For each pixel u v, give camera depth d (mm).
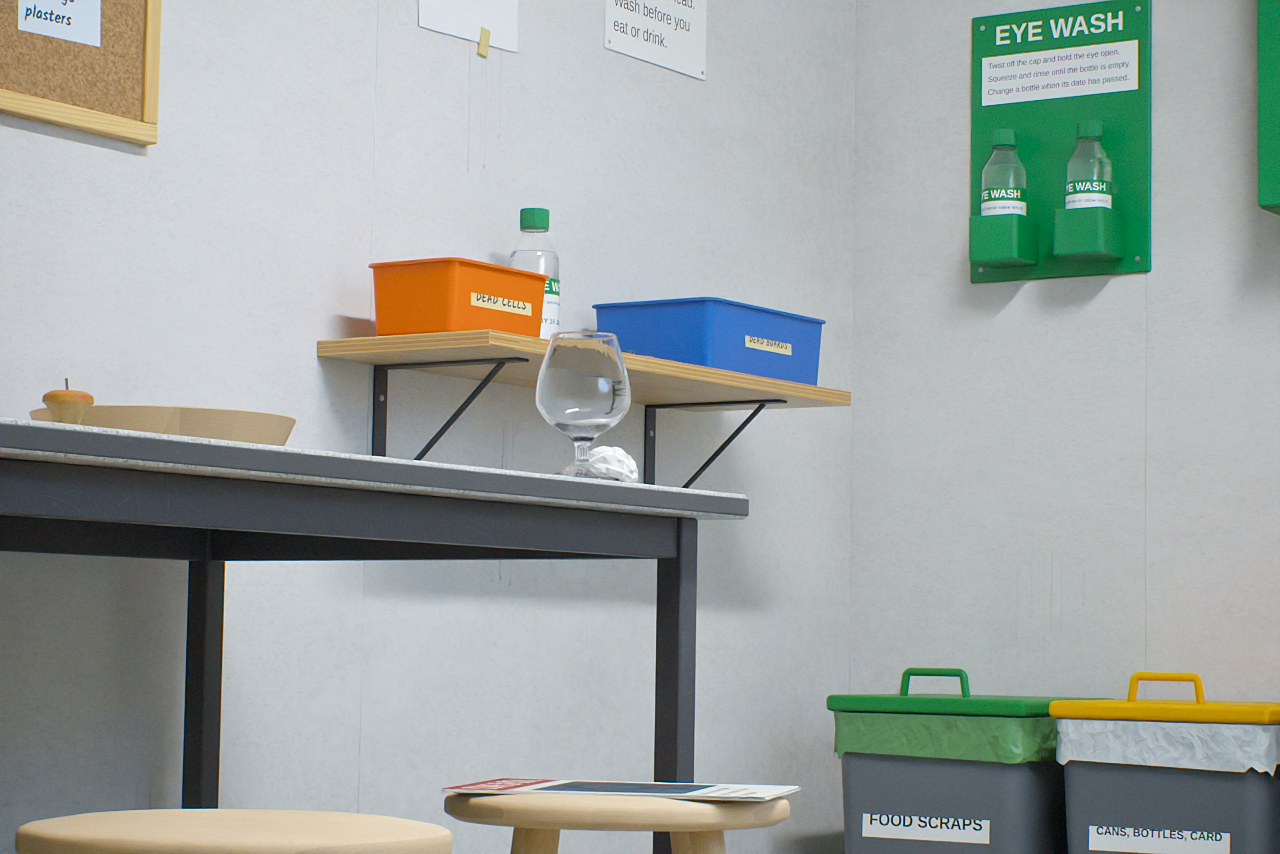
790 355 3800
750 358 3714
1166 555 4071
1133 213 4134
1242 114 4057
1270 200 3869
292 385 3275
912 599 4302
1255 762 3604
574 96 3778
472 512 2416
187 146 3139
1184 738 3659
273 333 3250
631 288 3879
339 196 3358
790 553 4216
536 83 3705
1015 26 4268
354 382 3370
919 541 4303
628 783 2547
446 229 3532
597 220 3814
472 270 3253
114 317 3034
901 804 3897
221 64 3190
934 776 3870
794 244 4255
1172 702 3764
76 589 2973
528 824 2349
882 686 4320
